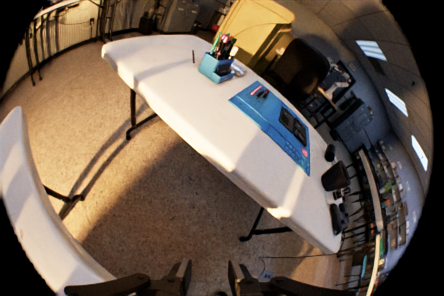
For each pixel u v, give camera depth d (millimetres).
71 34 713
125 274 360
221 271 570
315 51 822
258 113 405
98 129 723
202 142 269
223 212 812
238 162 269
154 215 635
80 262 62
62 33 542
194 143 285
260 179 269
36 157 341
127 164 717
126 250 451
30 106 366
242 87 474
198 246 628
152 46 406
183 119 271
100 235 424
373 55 1142
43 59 486
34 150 341
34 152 337
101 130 732
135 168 729
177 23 2070
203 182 877
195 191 820
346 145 4175
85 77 853
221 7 3208
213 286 491
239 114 363
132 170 714
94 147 654
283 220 272
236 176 271
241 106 386
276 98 573
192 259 568
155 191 714
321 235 249
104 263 338
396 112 1364
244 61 1496
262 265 663
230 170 270
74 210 405
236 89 442
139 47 370
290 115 535
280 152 352
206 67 382
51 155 439
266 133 366
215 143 271
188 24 2344
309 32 2696
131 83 298
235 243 714
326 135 2991
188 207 744
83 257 75
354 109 2999
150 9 1566
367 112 2608
